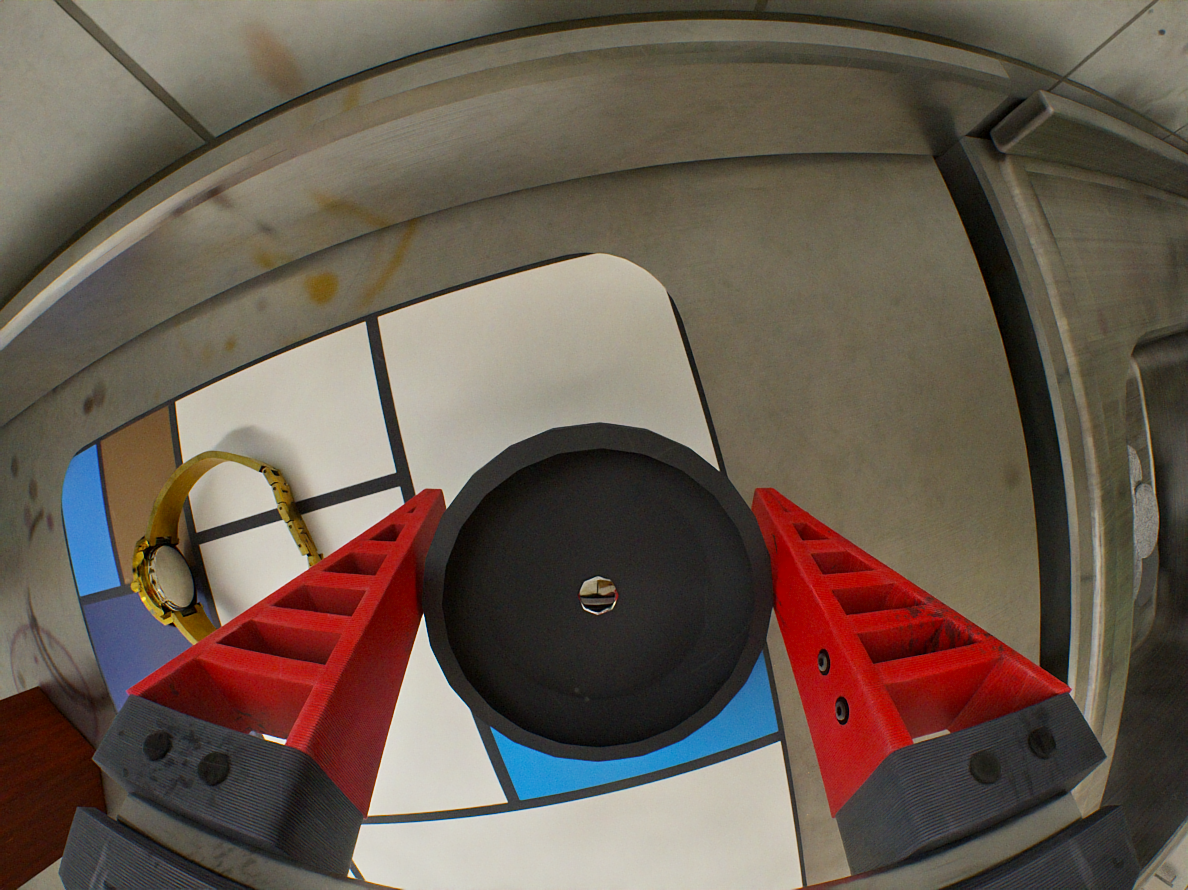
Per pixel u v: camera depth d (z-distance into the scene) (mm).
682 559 92
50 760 92
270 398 124
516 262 131
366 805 53
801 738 128
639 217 133
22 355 90
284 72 80
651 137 115
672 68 88
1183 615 341
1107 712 128
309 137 83
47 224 75
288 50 74
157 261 94
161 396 127
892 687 52
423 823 120
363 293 130
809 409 132
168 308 118
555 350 126
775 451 131
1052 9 67
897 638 62
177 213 83
